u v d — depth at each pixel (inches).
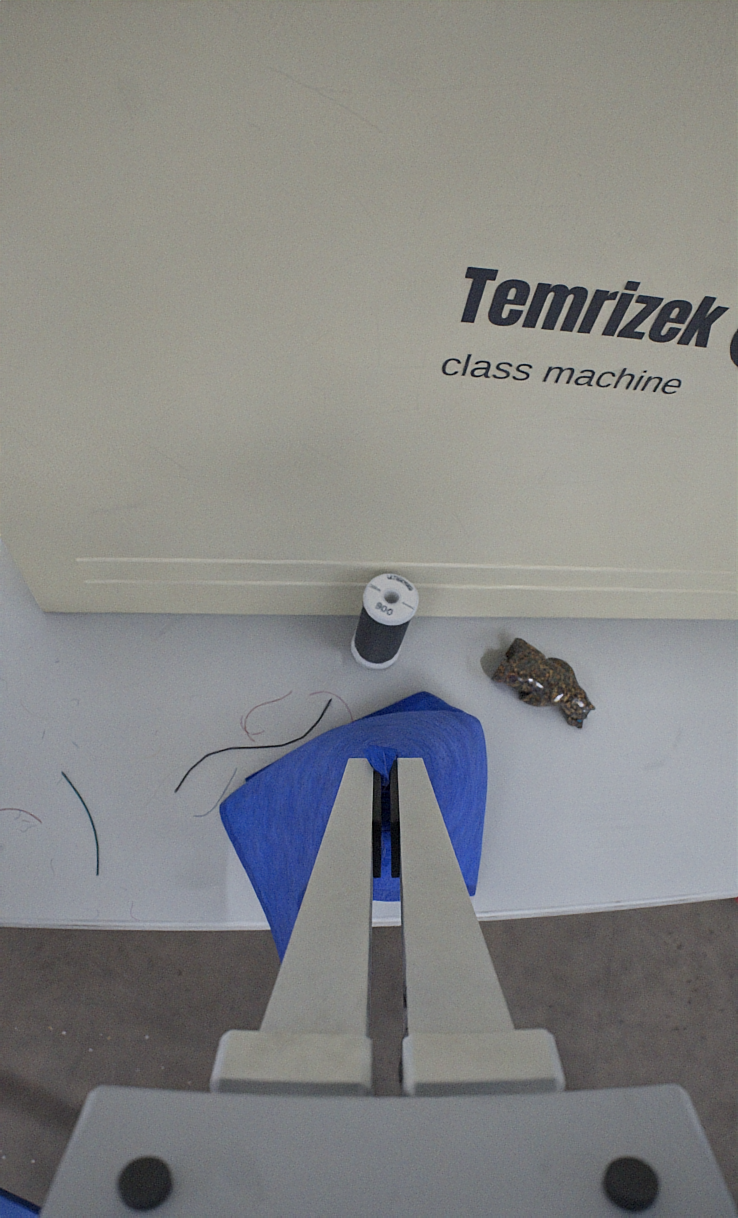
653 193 6.97
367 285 8.04
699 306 8.30
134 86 5.86
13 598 14.83
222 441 10.36
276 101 6.08
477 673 15.23
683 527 12.82
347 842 6.30
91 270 7.61
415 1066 3.78
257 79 5.89
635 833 14.09
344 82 5.95
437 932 5.09
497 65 5.83
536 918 41.13
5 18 5.24
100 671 14.37
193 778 13.68
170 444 10.35
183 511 11.84
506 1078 3.67
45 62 5.59
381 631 13.50
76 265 7.53
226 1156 3.01
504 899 13.30
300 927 5.18
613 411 10.05
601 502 12.06
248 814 12.68
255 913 12.75
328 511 12.04
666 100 6.07
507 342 8.87
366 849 6.18
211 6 5.31
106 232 7.20
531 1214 2.69
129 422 9.88
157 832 13.17
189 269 7.71
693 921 41.81
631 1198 2.66
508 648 15.30
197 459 10.68
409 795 7.09
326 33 5.55
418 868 5.88
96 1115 3.20
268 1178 2.90
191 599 14.53
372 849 6.80
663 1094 3.22
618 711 15.20
